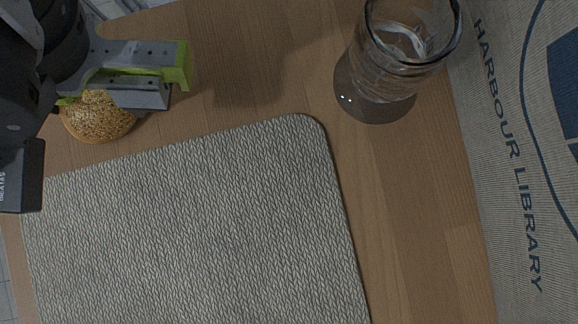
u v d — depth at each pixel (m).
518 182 0.292
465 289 0.368
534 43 0.225
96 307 0.368
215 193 0.374
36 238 0.373
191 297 0.368
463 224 0.372
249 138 0.377
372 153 0.378
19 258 0.376
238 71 0.385
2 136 0.193
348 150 0.378
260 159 0.376
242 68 0.385
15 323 1.268
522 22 0.235
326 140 0.376
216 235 0.371
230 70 0.385
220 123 0.382
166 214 0.373
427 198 0.374
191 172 0.376
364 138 0.379
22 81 0.173
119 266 0.371
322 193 0.373
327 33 0.386
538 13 0.217
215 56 0.386
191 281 0.369
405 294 0.368
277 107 0.382
